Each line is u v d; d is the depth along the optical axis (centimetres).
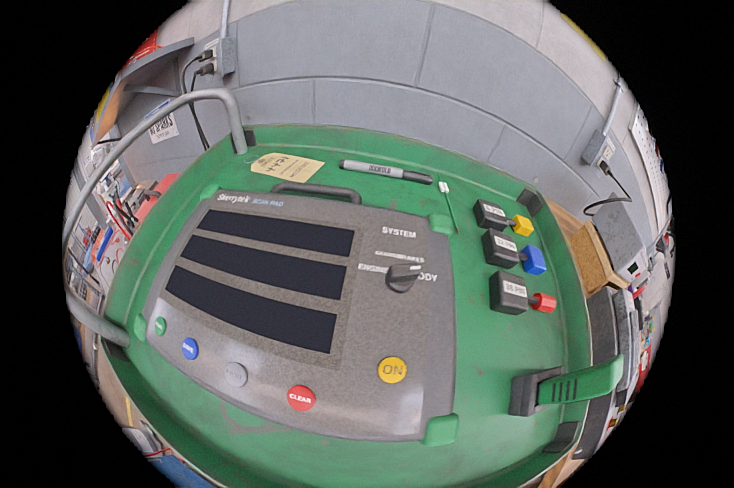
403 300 13.6
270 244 14.9
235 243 14.4
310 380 9.7
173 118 28.9
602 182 22.2
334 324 12.0
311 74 26.1
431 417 8.8
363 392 9.7
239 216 16.1
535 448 6.0
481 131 30.1
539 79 14.9
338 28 17.3
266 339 10.7
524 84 17.8
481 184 29.4
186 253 12.9
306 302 12.6
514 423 9.3
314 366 10.3
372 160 28.9
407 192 25.1
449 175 29.5
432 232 17.8
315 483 6.0
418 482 6.5
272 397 8.6
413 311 13.2
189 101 15.9
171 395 6.9
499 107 24.4
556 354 13.3
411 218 18.4
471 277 18.6
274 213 16.9
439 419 8.6
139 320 7.6
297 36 18.2
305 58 22.9
